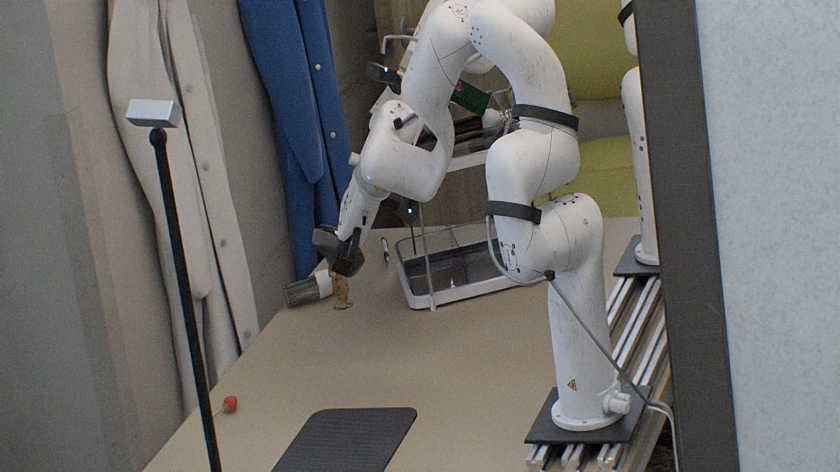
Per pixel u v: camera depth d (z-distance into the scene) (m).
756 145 1.620
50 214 3.588
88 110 3.582
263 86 4.272
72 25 3.537
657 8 1.602
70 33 3.530
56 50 3.484
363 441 3.279
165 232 3.724
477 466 3.133
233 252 3.845
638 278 3.671
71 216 3.570
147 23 3.630
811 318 1.649
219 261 3.838
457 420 3.297
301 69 4.218
